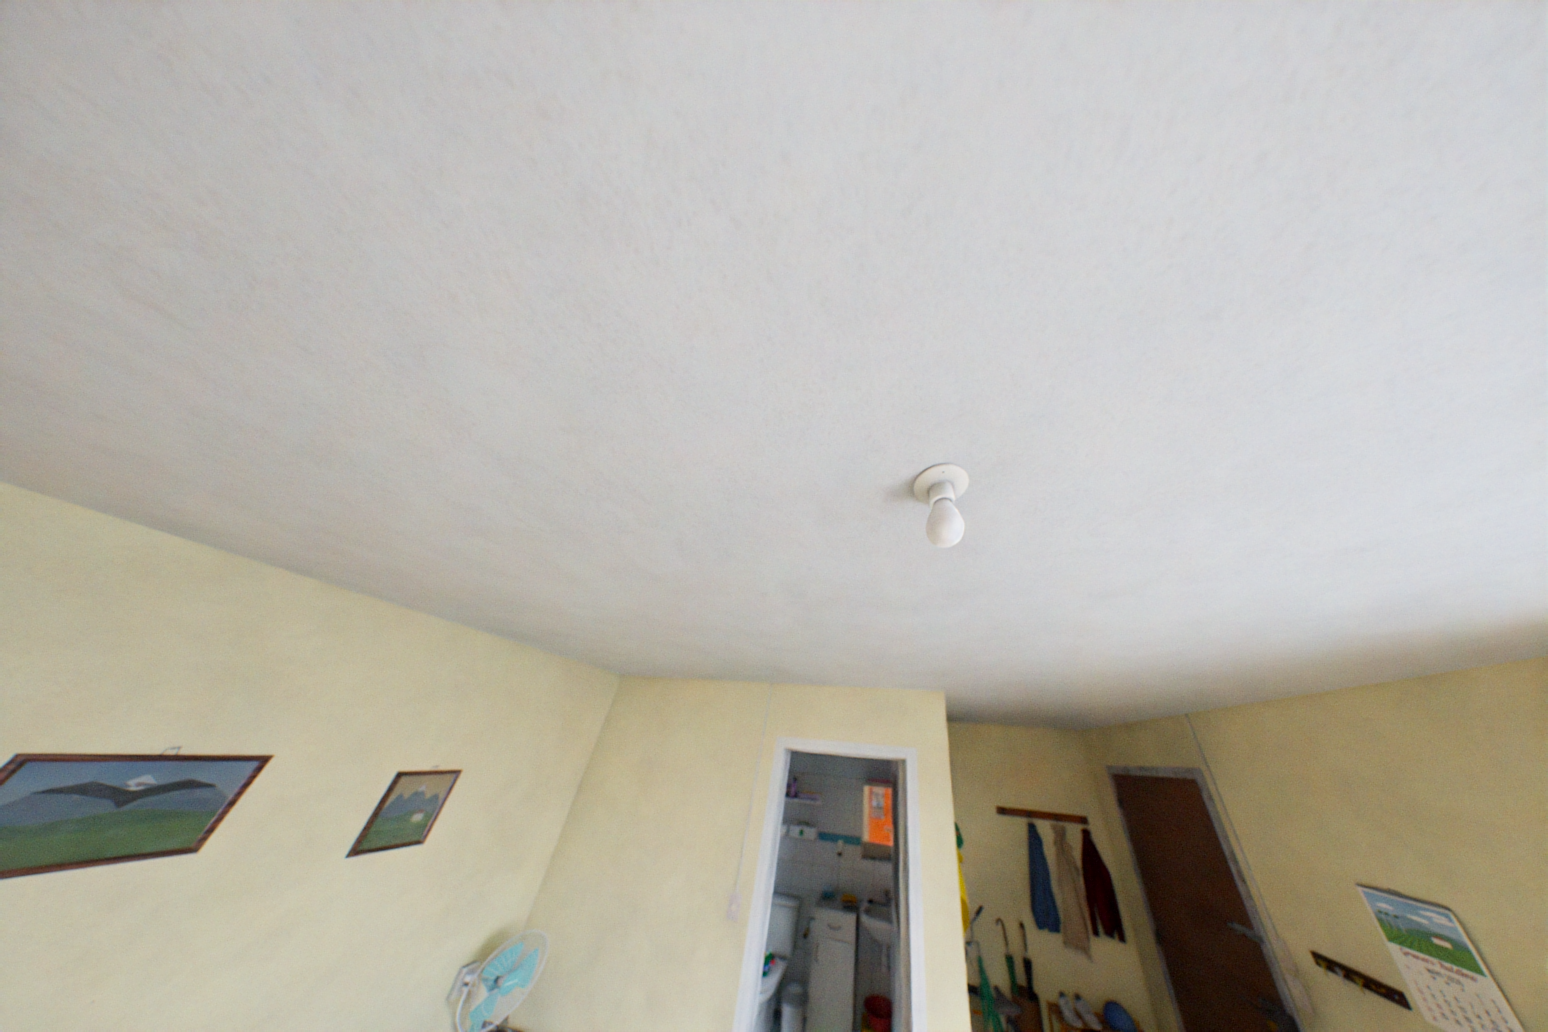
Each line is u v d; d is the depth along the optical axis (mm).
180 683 988
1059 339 354
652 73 233
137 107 265
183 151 285
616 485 621
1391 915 1229
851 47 218
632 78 235
